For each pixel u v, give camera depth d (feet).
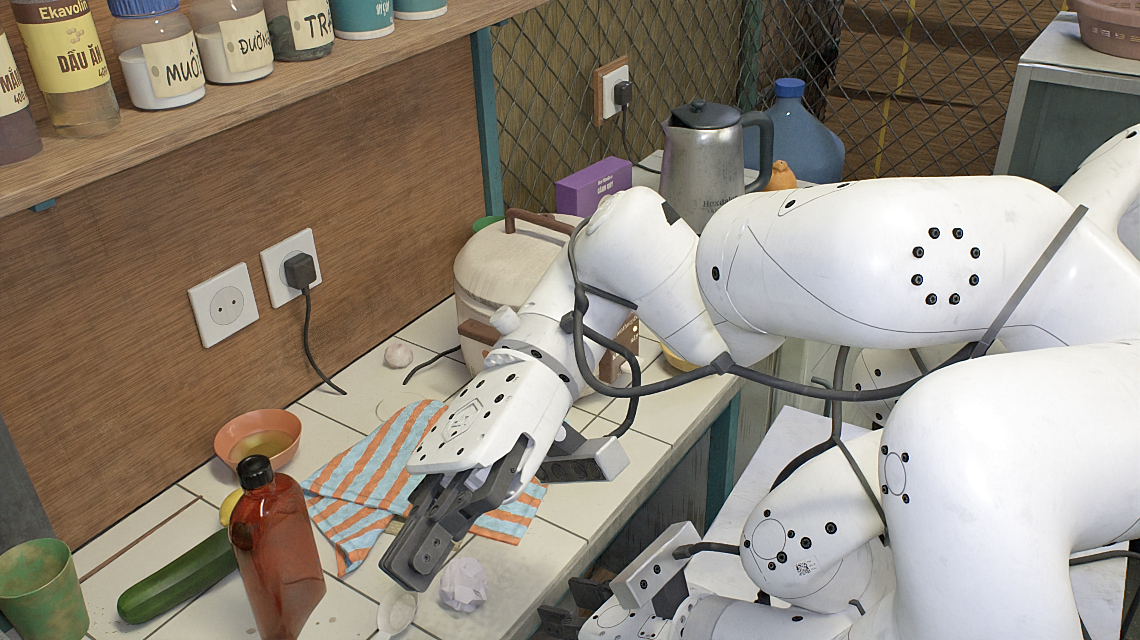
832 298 1.445
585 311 2.229
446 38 3.798
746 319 1.749
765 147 5.231
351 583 3.423
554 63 5.749
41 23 2.673
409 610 3.258
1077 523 1.139
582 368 2.161
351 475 3.817
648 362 4.532
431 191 4.756
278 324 4.150
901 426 1.201
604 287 2.300
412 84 4.425
